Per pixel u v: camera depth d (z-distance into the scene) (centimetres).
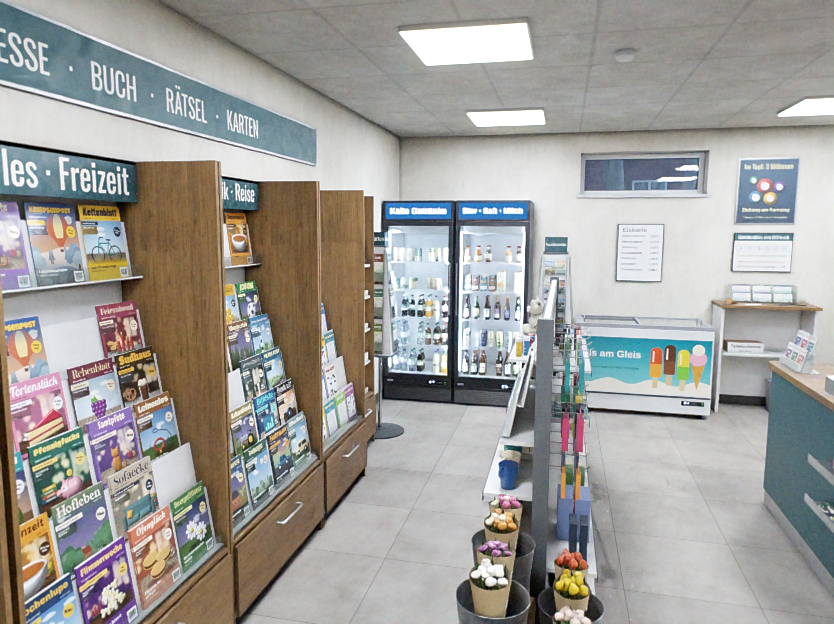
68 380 210.1
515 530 215.9
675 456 482.4
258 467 296.2
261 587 285.3
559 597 210.6
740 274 614.2
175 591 226.9
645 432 538.9
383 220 624.3
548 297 321.8
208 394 251.4
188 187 242.2
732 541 351.6
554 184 643.6
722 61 365.5
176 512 236.0
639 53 349.3
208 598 241.7
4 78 199.5
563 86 429.8
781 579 314.1
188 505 243.4
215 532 258.4
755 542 350.8
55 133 221.7
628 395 586.3
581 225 642.5
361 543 345.9
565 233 647.0
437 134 649.8
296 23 301.4
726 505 397.4
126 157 257.5
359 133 543.2
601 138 628.0
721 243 614.7
